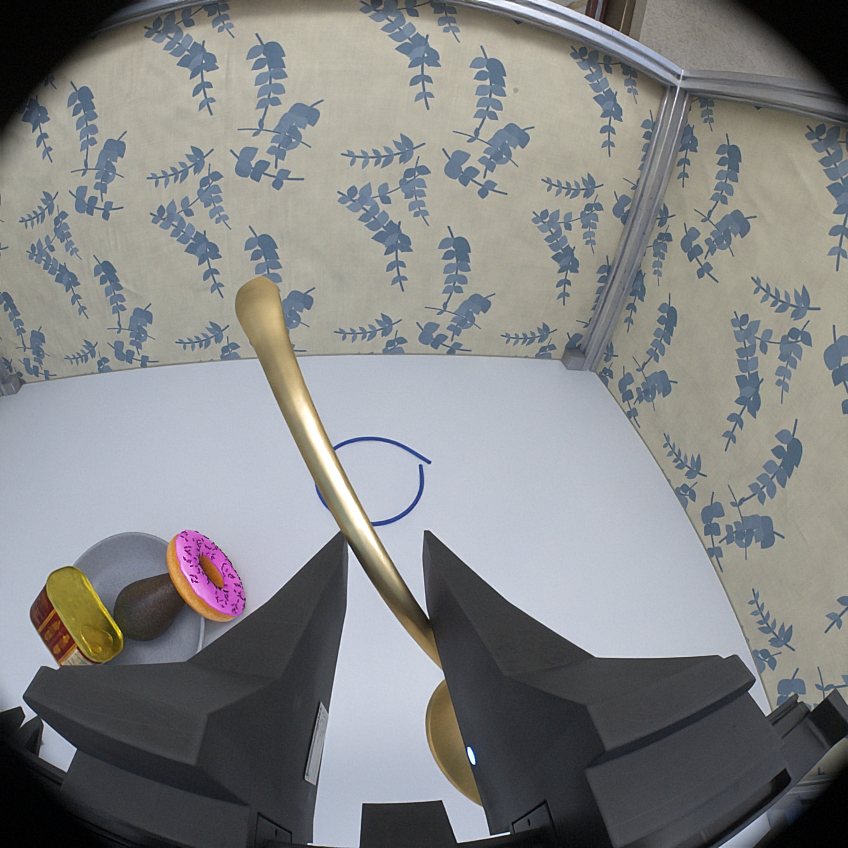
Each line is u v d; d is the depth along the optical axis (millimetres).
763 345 367
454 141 442
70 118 219
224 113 330
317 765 54
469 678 62
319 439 99
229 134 358
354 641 347
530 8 253
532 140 449
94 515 366
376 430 570
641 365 641
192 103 299
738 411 424
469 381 691
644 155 466
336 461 98
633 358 662
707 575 446
